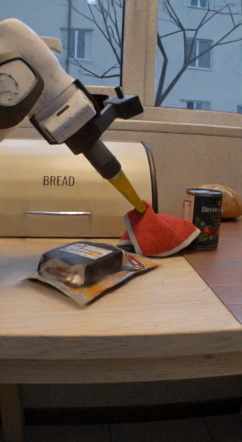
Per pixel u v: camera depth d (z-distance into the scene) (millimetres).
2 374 391
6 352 342
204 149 996
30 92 428
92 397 1132
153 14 1011
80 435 1091
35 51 457
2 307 393
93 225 681
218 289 464
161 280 494
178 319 385
